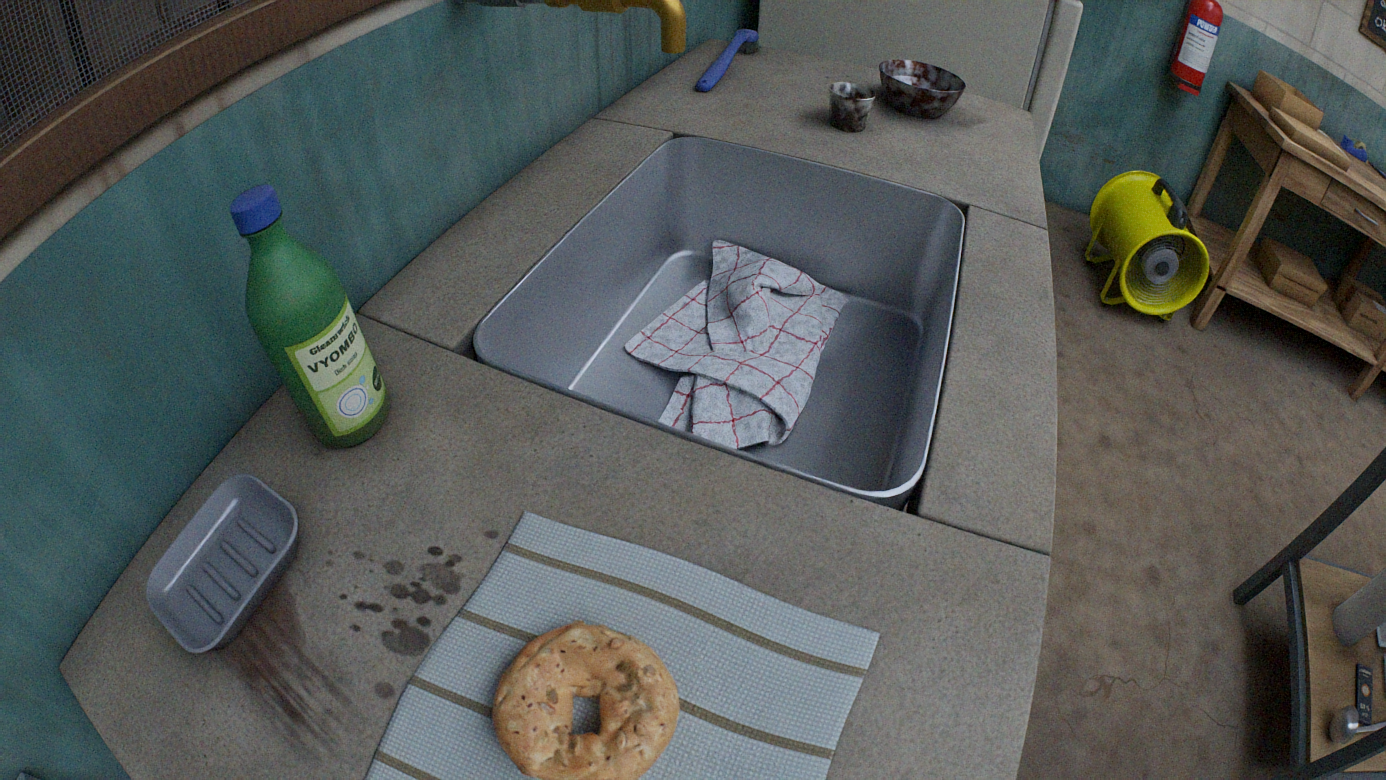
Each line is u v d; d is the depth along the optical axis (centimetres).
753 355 69.1
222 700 25.7
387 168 48.8
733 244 82.1
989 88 101.6
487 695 28.8
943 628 32.0
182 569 30.4
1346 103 140.4
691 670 30.5
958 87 81.5
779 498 38.5
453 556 34.7
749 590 33.9
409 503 37.1
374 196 48.5
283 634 29.6
